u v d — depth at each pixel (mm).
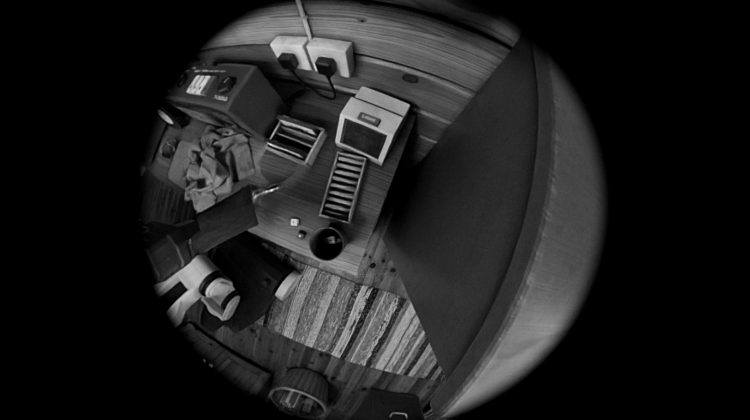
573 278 80
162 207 1206
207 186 434
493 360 77
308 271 1172
